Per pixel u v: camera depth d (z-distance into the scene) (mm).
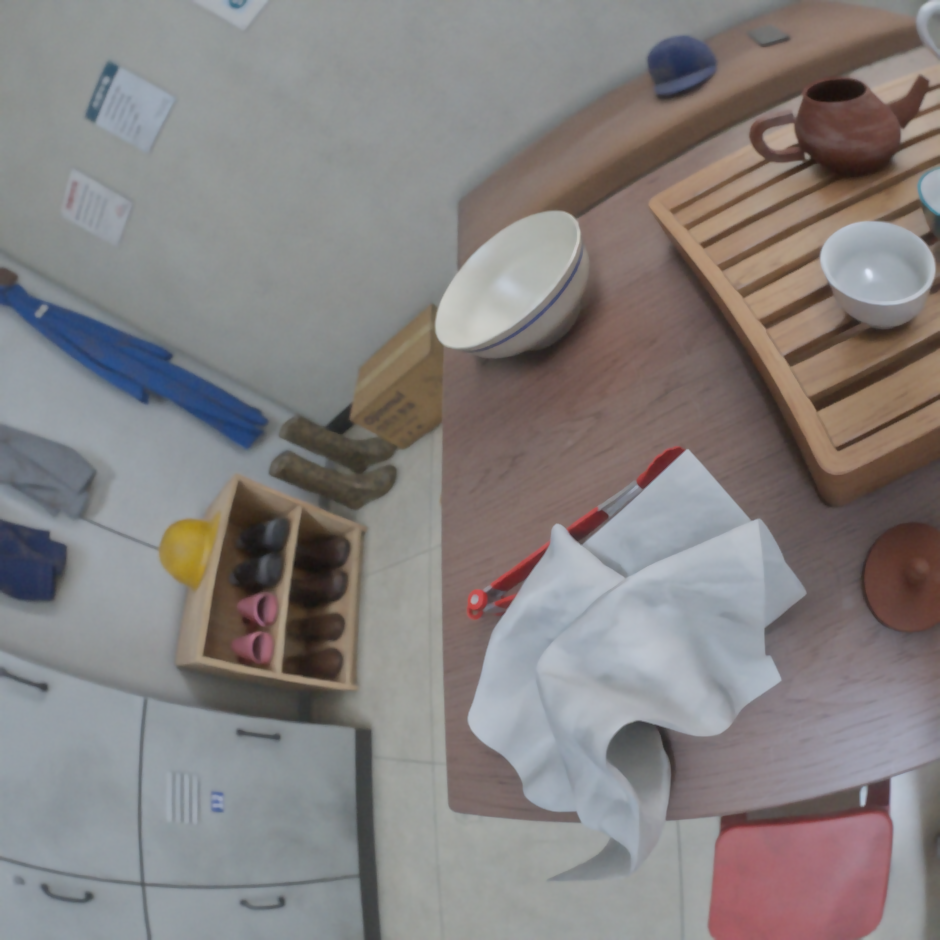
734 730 182
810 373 179
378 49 699
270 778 791
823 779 137
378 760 1041
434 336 1260
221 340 1461
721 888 305
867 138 143
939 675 117
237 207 1024
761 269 218
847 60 356
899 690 130
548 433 367
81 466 975
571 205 736
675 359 305
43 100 465
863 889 196
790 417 196
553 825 666
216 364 1561
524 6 618
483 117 895
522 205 789
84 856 368
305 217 1104
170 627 1104
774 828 309
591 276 410
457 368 509
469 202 1023
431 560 1222
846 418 159
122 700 619
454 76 787
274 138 865
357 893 758
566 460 342
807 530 199
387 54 714
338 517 1443
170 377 1346
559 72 779
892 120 128
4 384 820
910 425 135
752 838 319
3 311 827
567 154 781
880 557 156
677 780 189
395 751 1016
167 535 1046
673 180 381
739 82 492
